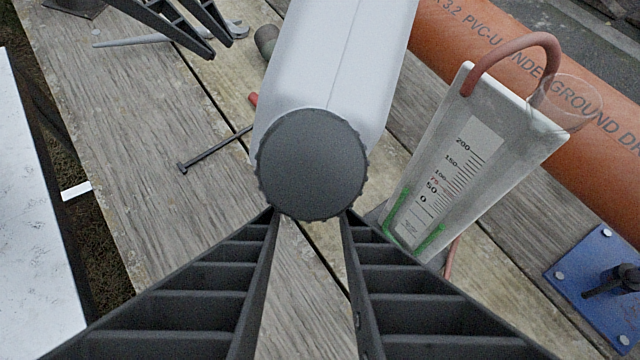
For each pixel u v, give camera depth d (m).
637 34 1.861
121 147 0.551
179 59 0.657
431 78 0.669
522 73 0.408
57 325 0.457
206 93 0.648
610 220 0.387
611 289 0.465
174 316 0.087
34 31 0.672
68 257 0.505
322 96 0.141
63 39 0.666
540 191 0.554
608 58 1.751
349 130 0.117
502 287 0.473
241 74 0.646
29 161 0.576
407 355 0.072
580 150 0.379
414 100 0.638
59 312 0.464
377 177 0.550
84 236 1.141
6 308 0.464
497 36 0.426
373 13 0.151
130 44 0.632
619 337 0.439
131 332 0.072
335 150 0.118
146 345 0.071
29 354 0.439
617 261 0.493
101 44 0.613
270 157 0.118
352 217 0.147
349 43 0.147
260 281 0.097
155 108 0.595
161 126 0.576
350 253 0.112
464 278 0.476
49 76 0.617
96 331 0.072
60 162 1.276
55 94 0.598
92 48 0.658
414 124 0.609
